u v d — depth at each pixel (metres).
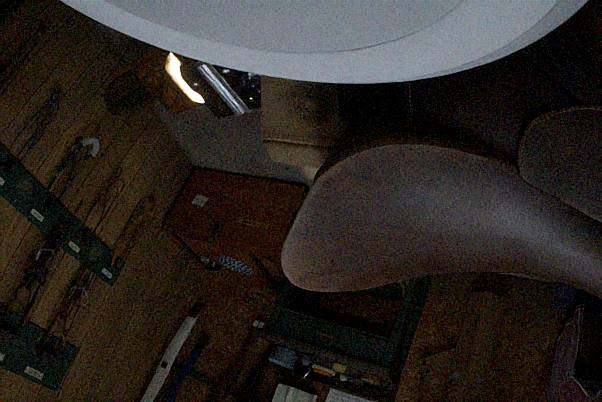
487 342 2.083
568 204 0.337
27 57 1.600
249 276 2.640
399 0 0.064
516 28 0.058
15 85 1.580
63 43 1.761
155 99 1.598
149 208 2.536
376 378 1.934
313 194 0.392
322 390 2.342
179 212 2.615
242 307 2.814
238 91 1.093
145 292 2.603
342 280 0.508
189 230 2.453
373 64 0.085
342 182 0.386
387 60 0.082
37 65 1.662
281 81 0.535
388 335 2.419
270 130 0.565
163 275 2.737
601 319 1.997
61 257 1.992
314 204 0.399
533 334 2.122
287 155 0.578
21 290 1.776
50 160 1.849
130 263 2.457
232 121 2.221
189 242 2.558
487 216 0.385
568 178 0.324
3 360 1.657
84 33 1.857
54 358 1.899
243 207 2.480
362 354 1.931
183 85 1.352
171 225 2.574
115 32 1.920
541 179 0.337
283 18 0.079
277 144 0.569
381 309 2.526
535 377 1.979
